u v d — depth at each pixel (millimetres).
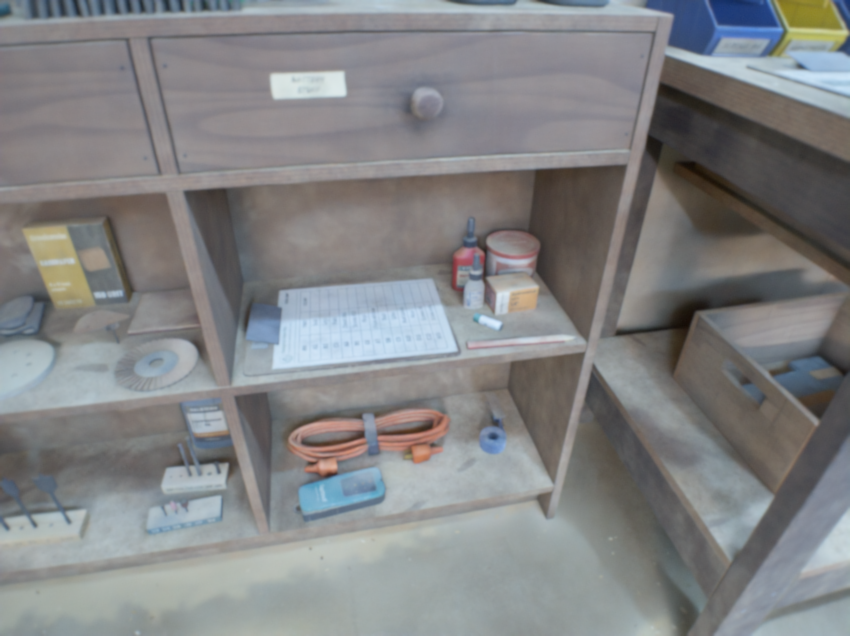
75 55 498
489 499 1033
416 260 1034
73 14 491
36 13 493
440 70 578
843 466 588
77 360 793
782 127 564
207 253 692
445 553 1050
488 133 629
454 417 1200
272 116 569
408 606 963
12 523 927
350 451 1082
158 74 523
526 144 647
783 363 1116
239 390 762
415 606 963
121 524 959
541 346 844
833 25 758
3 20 491
